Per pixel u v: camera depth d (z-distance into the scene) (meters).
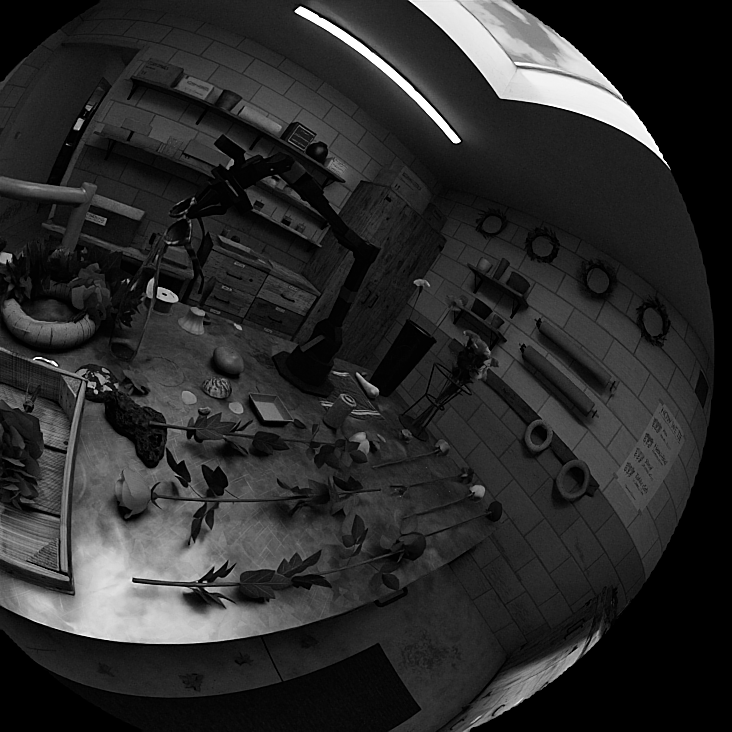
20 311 0.381
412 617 1.208
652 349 0.927
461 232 2.492
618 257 1.168
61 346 0.440
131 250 1.716
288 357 0.952
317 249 2.694
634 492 0.807
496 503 0.792
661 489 0.586
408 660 0.901
